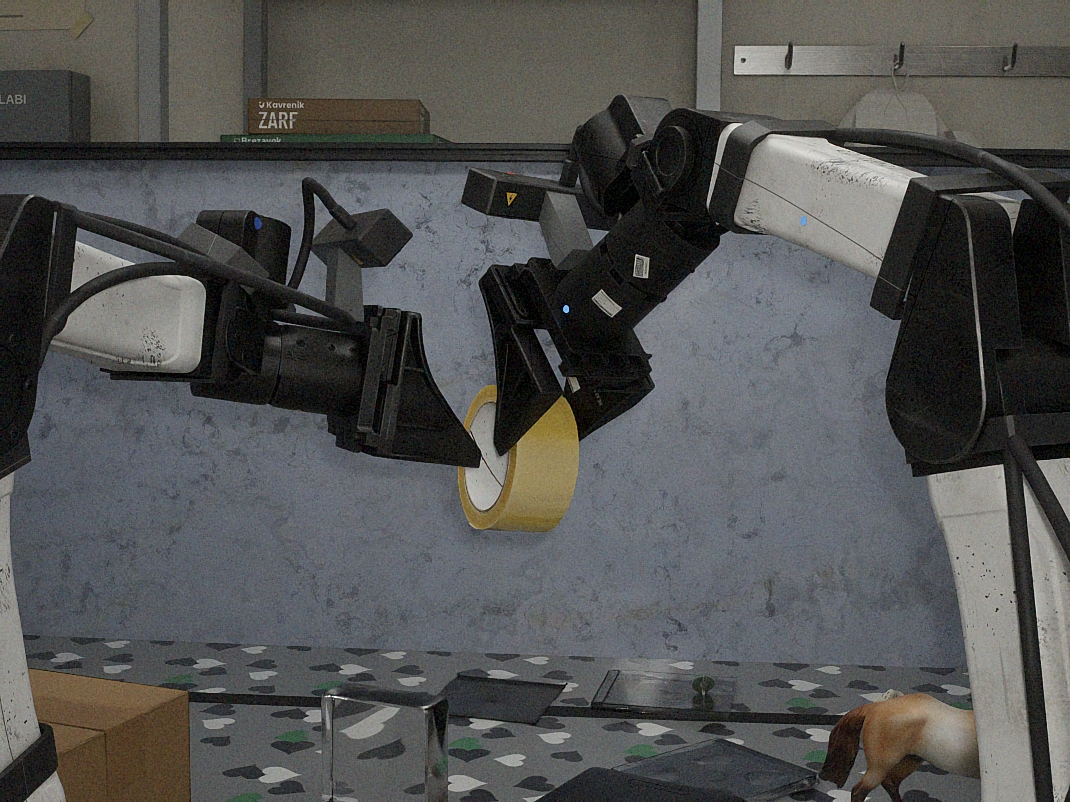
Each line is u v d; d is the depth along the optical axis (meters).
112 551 1.691
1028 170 0.708
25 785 0.671
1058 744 0.638
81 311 0.718
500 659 1.640
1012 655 0.656
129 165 1.646
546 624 1.658
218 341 0.838
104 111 2.249
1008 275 0.653
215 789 1.220
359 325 0.967
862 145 2.042
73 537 1.694
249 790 1.219
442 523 1.656
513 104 2.173
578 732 1.386
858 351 1.600
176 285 0.804
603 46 2.149
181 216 1.647
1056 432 0.650
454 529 1.656
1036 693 0.617
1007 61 2.074
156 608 1.694
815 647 1.635
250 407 1.662
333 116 1.892
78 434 1.681
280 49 2.207
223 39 2.216
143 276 0.739
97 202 1.653
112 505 1.686
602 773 1.137
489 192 0.944
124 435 1.677
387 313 0.955
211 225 0.914
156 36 1.743
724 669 1.611
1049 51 2.071
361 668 1.595
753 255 1.599
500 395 0.974
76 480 1.687
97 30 2.238
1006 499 0.647
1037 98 2.083
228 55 2.217
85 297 0.685
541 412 0.945
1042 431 0.644
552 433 0.987
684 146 0.828
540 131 2.172
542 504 0.990
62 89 2.169
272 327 0.934
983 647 0.670
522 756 1.316
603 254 0.922
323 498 1.665
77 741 0.986
